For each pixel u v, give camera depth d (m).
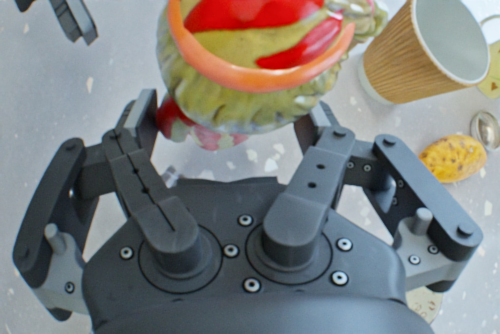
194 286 0.055
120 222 0.187
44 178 0.056
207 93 0.063
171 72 0.062
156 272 0.054
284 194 0.077
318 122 0.127
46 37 0.160
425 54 0.253
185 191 0.077
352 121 0.332
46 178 0.056
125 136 0.086
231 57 0.056
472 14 0.309
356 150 0.124
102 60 0.199
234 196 0.082
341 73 0.337
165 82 0.068
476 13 0.524
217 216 0.074
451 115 0.419
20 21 0.134
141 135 0.098
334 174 0.091
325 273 0.069
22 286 0.101
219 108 0.069
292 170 0.284
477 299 0.376
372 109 0.349
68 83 0.175
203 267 0.059
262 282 0.062
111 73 0.203
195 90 0.062
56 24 0.167
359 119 0.337
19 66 0.137
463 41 0.328
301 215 0.071
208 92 0.062
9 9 0.119
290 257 0.065
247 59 0.057
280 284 0.063
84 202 0.077
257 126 0.076
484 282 0.389
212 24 0.052
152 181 0.068
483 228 0.408
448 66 0.344
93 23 0.083
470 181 0.412
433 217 0.093
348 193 0.310
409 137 0.370
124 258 0.053
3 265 0.088
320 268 0.069
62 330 0.118
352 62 0.349
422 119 0.388
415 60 0.266
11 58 0.128
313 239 0.067
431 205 0.097
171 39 0.058
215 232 0.069
